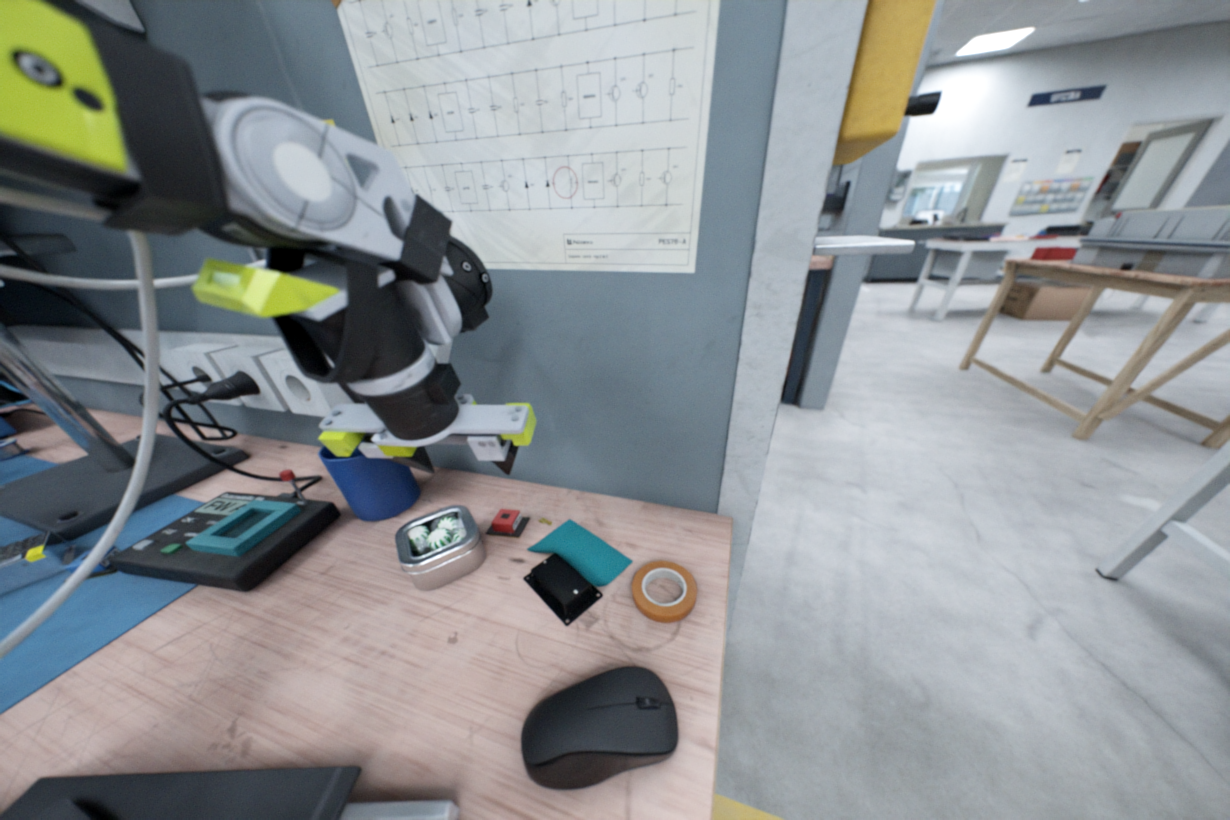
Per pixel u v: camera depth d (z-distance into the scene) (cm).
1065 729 84.0
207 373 51.6
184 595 36.9
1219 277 145.4
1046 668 95.3
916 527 140.3
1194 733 82.3
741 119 24.4
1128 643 99.8
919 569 123.7
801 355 221.6
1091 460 172.0
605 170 28.2
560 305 35.5
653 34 23.4
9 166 12.3
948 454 181.7
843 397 245.1
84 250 53.4
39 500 49.2
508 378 42.3
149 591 37.4
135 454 59.3
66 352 70.3
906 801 74.9
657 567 35.8
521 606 34.1
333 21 28.4
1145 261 168.7
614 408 40.1
